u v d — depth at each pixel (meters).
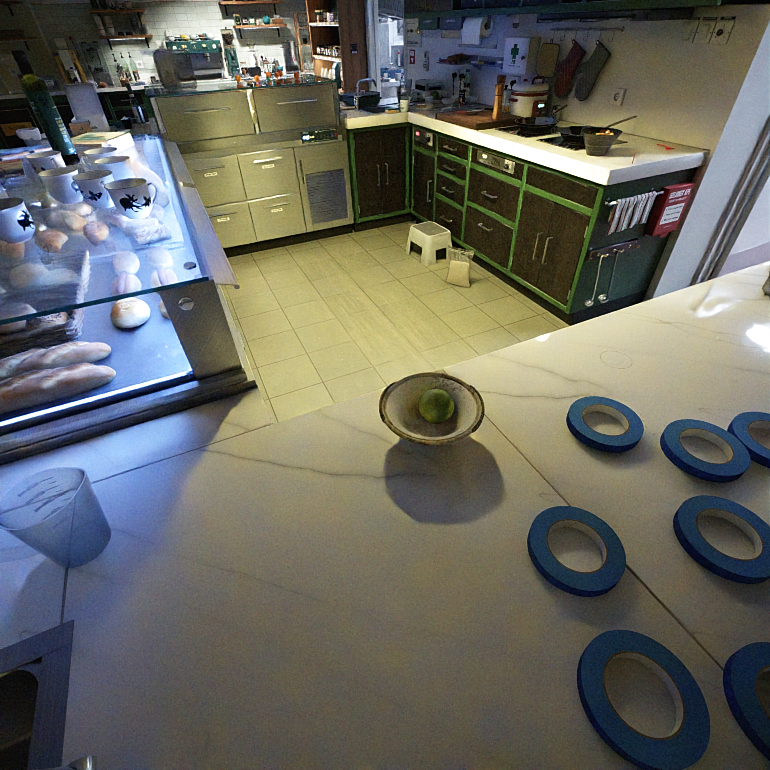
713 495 0.658
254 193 3.374
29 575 0.591
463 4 3.063
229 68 6.393
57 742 0.450
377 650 0.509
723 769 0.421
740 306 1.072
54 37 5.603
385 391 0.769
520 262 2.852
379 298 3.022
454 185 3.266
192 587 0.572
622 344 0.964
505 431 0.772
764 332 0.984
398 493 0.677
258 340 2.661
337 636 0.522
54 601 0.563
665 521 0.627
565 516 0.617
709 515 0.629
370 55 5.191
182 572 0.588
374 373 2.379
